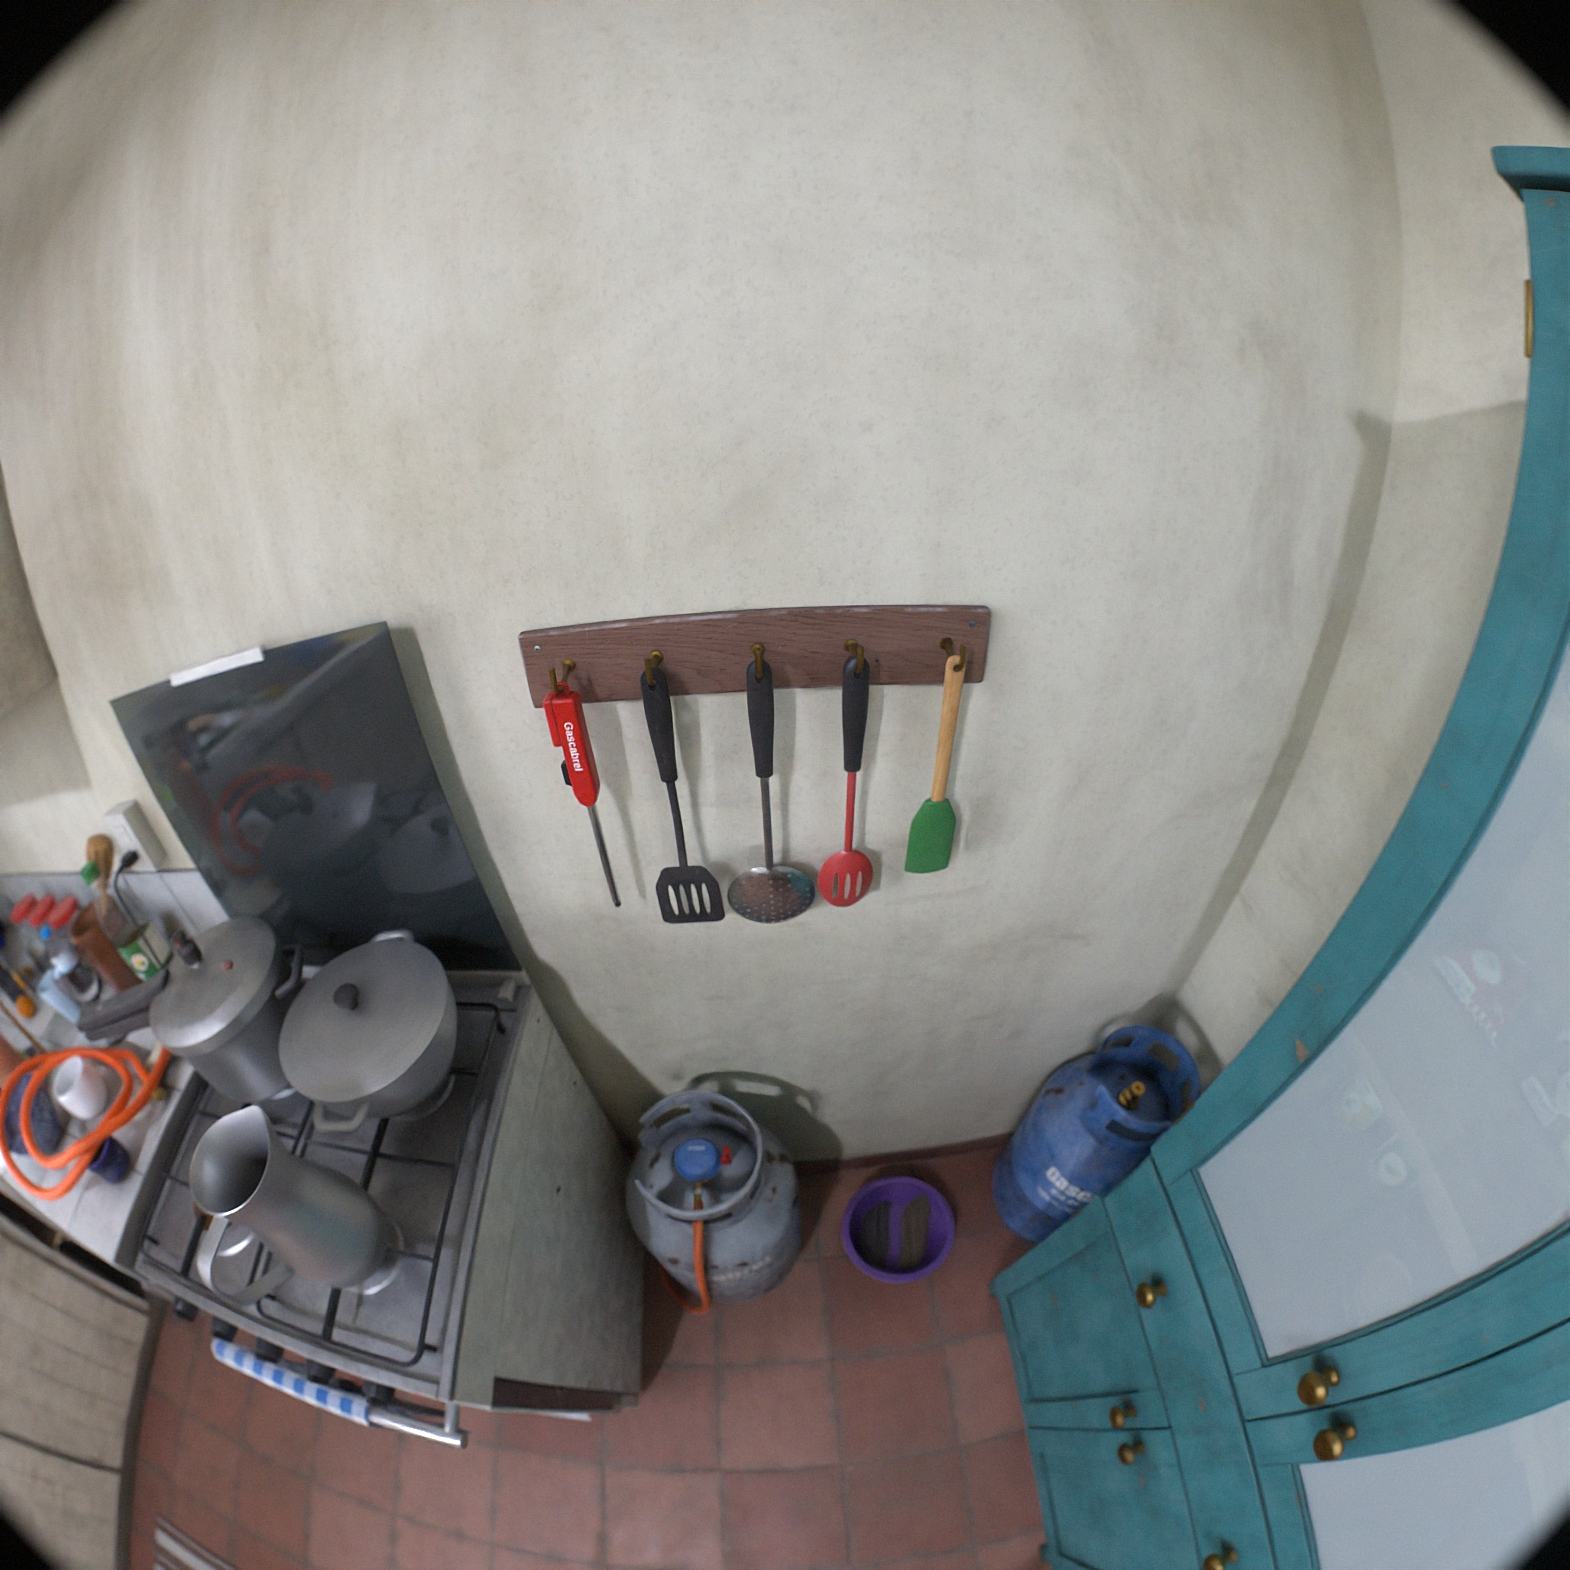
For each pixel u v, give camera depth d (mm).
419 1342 363
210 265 235
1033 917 819
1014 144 276
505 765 613
